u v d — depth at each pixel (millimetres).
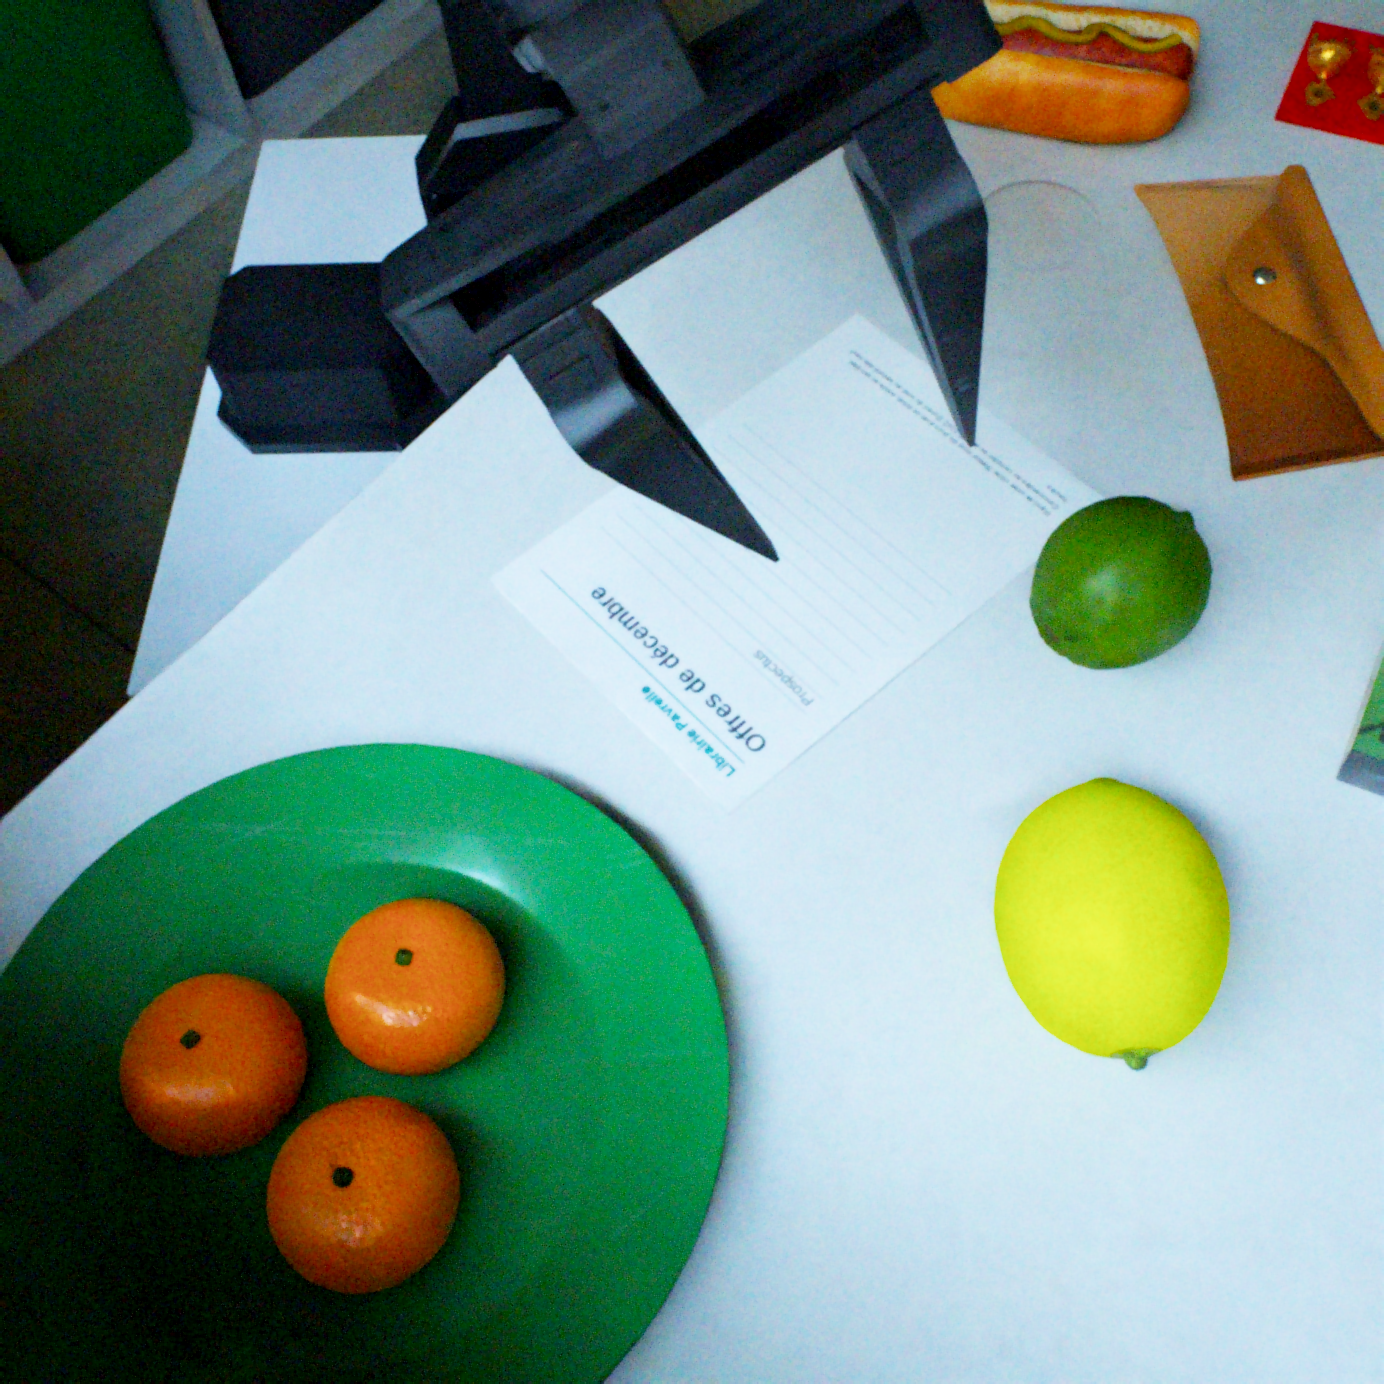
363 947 530
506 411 712
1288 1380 492
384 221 1028
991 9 765
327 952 575
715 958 574
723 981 569
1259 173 761
